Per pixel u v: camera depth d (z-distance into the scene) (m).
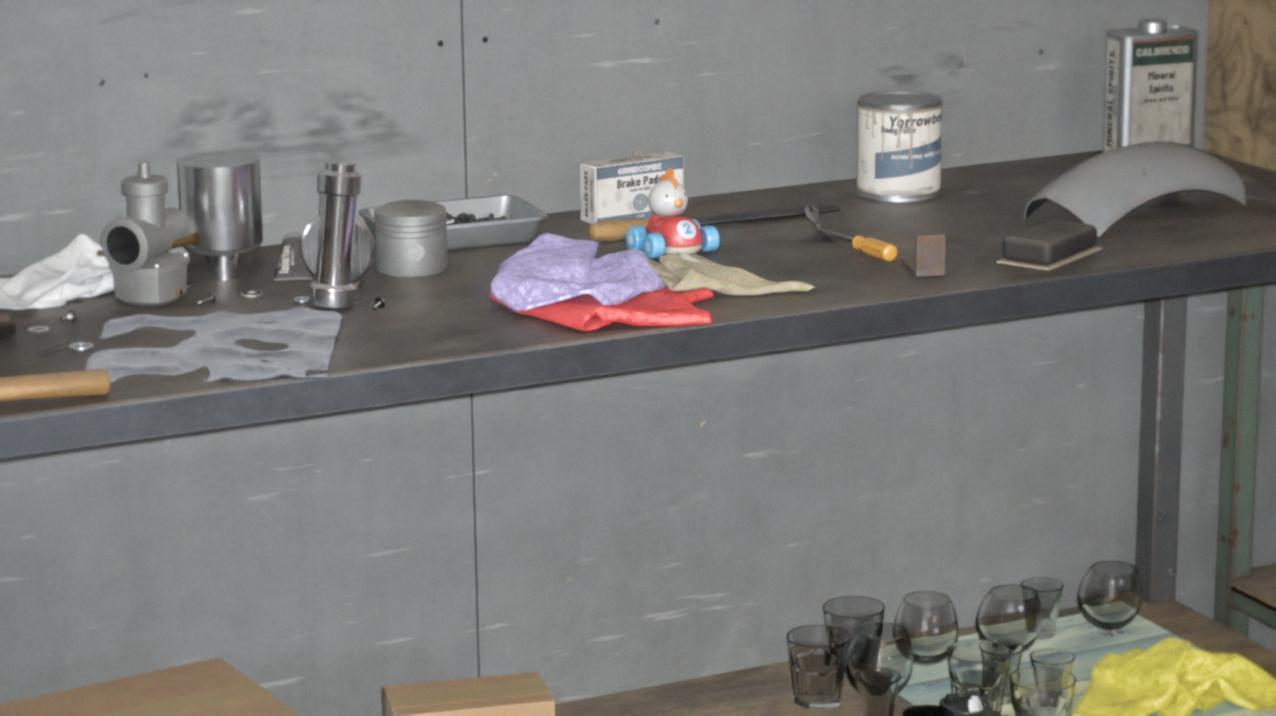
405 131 3.790
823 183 4.056
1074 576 4.413
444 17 3.776
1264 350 4.466
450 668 4.000
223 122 3.683
